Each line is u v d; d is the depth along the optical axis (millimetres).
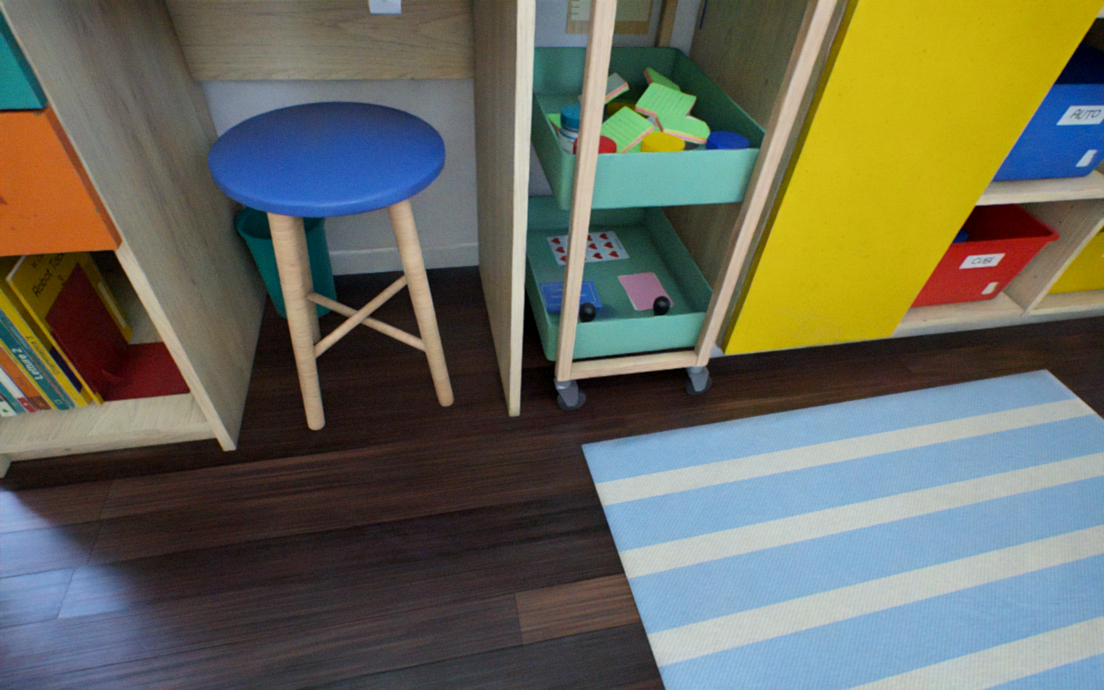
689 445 1008
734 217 995
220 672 716
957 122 828
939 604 837
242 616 763
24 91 528
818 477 979
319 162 746
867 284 1030
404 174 740
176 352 786
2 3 499
